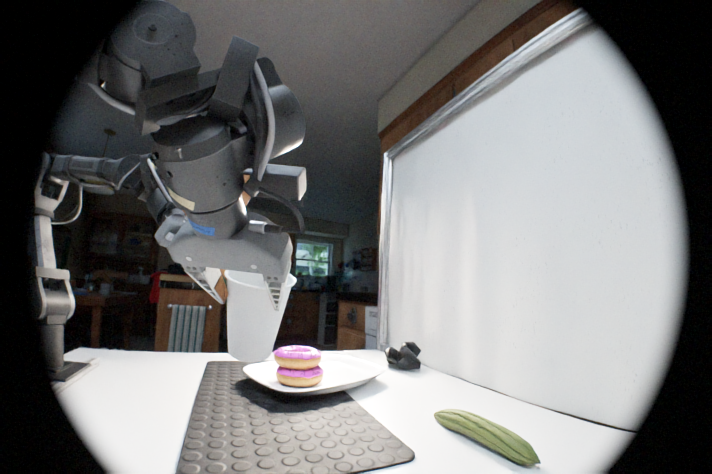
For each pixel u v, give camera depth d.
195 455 0.317
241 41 0.198
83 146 2.848
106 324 2.810
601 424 0.511
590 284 0.491
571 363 0.504
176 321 1.917
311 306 5.330
